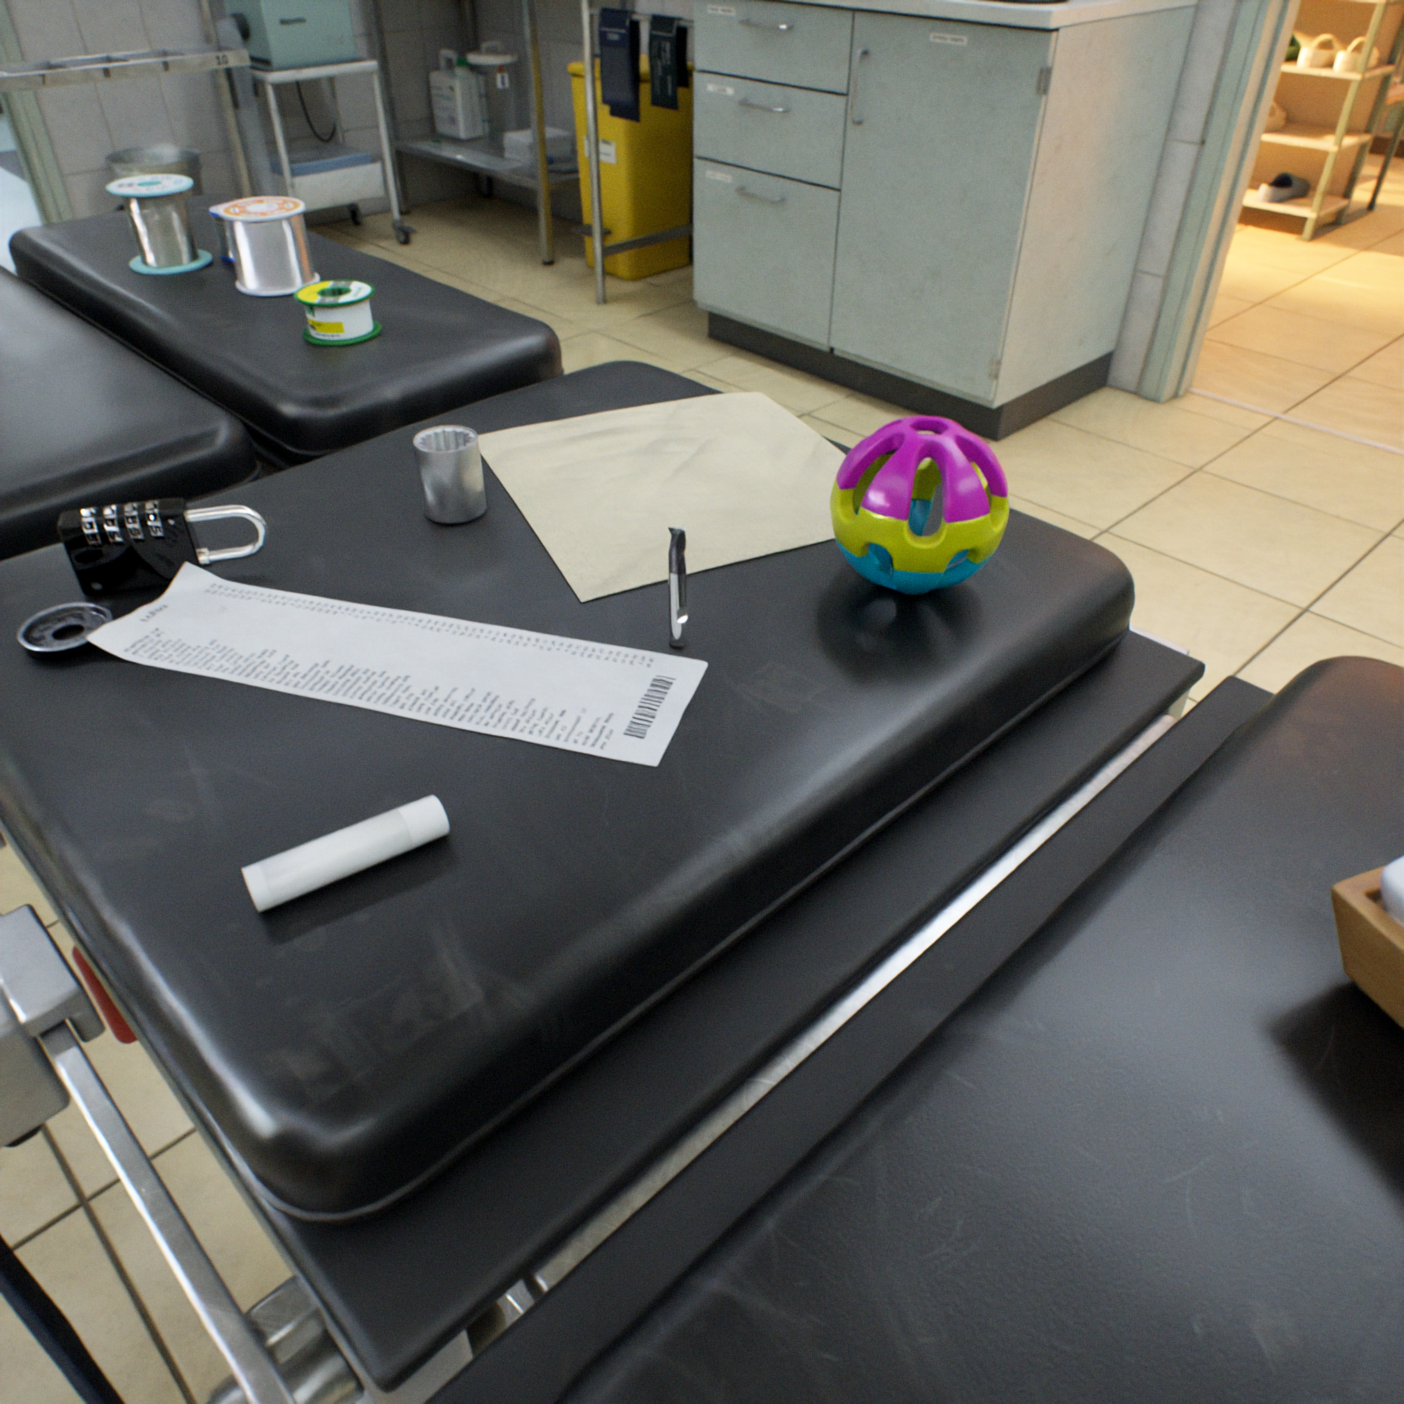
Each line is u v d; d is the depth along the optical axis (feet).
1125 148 8.140
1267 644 6.568
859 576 1.815
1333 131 13.282
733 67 8.812
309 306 2.654
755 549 1.878
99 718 1.517
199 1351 3.459
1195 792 1.413
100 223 3.536
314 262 3.214
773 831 1.370
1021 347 8.367
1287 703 1.562
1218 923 1.237
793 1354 0.882
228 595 1.786
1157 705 1.818
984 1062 1.102
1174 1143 1.033
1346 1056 1.102
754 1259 0.942
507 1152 1.190
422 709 1.541
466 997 1.152
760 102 8.766
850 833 1.477
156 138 12.104
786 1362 0.877
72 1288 3.609
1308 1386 0.871
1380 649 6.508
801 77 8.394
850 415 9.179
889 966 1.409
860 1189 0.995
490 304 2.906
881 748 1.492
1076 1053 1.111
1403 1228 0.968
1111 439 8.818
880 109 8.025
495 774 1.436
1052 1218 0.976
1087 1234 0.966
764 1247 0.951
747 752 1.469
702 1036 1.306
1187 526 7.686
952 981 1.371
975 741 1.643
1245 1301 0.921
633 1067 1.273
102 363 2.578
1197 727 1.768
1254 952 1.204
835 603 1.751
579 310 11.246
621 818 1.371
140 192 2.993
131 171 11.212
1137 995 1.164
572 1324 1.051
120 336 3.013
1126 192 8.436
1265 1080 1.084
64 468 2.133
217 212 3.156
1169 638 6.594
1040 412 9.047
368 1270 1.091
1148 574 7.175
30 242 3.373
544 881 1.286
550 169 12.302
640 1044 1.298
